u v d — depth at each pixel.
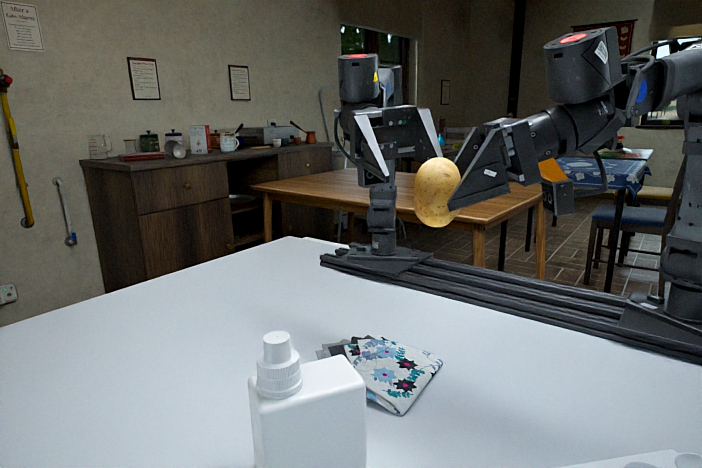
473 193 0.517
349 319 0.910
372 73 0.677
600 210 2.902
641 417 0.611
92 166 2.292
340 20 3.859
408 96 5.203
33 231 2.255
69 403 0.663
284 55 3.433
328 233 3.378
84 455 0.562
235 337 0.846
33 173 2.218
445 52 5.565
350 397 0.492
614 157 3.324
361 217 4.052
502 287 0.981
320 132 3.900
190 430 0.602
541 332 0.843
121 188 2.192
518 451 0.555
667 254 0.762
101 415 0.636
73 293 2.453
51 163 2.275
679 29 4.749
